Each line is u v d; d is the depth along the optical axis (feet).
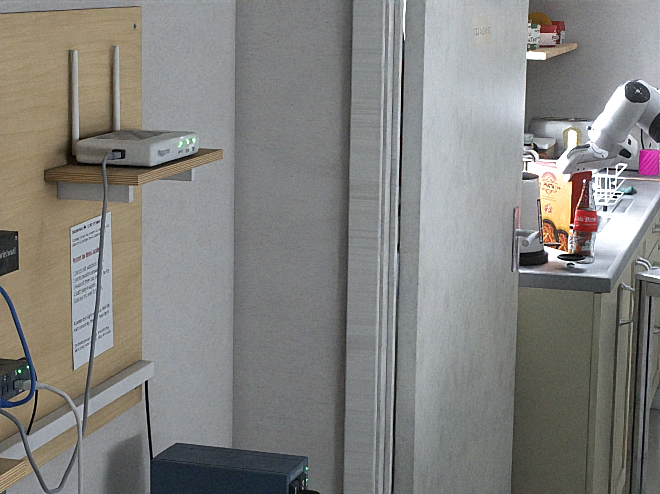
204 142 9.669
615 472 15.440
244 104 10.139
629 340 16.165
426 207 10.425
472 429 11.984
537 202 13.683
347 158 10.021
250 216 10.242
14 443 7.229
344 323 10.190
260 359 10.373
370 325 10.100
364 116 9.905
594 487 13.626
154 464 8.305
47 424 7.535
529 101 20.542
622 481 16.265
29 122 7.333
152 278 8.999
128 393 8.658
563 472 13.535
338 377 10.255
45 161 7.516
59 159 7.660
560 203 14.375
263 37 10.041
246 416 10.458
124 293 8.521
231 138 10.135
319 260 10.169
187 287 9.541
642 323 14.354
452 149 10.912
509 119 12.379
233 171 10.210
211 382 10.052
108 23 8.111
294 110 10.061
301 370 10.312
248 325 10.358
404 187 10.315
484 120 11.665
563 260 13.925
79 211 7.913
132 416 8.840
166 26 8.971
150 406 9.087
